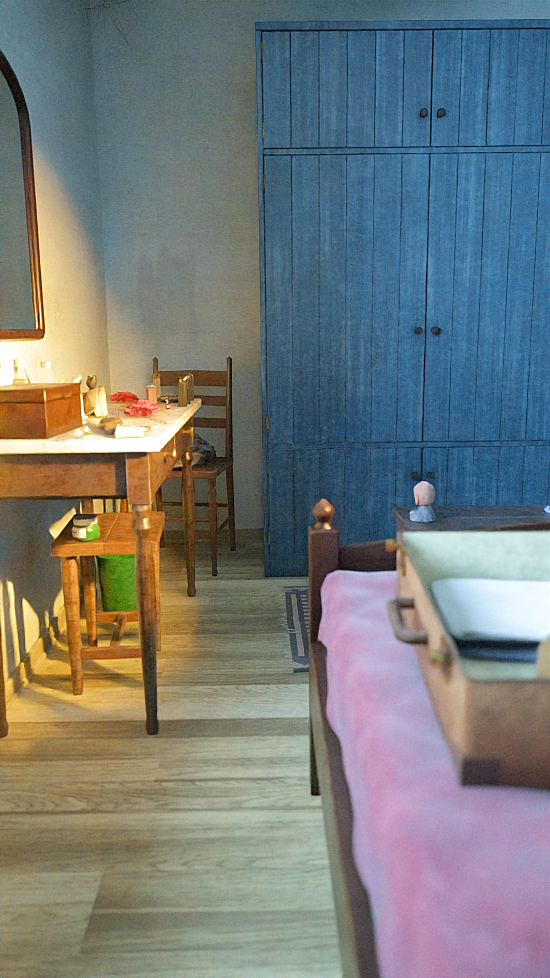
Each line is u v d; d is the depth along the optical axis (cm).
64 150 280.9
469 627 107.6
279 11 327.0
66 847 150.3
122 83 332.0
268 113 279.9
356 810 93.2
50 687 219.2
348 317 295.0
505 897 62.8
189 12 326.8
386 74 277.7
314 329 295.7
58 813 161.0
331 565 155.1
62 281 276.0
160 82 332.1
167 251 346.3
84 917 132.1
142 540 181.5
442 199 286.7
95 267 330.2
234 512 351.3
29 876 142.3
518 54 276.9
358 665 108.3
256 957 123.1
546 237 289.8
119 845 150.6
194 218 343.6
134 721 199.2
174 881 140.5
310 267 291.0
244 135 336.8
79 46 306.6
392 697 99.0
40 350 248.1
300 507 310.0
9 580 215.3
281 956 123.2
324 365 298.6
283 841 151.2
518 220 288.5
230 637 253.8
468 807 75.0
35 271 236.4
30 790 169.4
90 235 321.4
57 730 195.1
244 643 248.7
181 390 250.3
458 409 302.7
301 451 305.4
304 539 312.7
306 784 170.3
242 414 361.9
